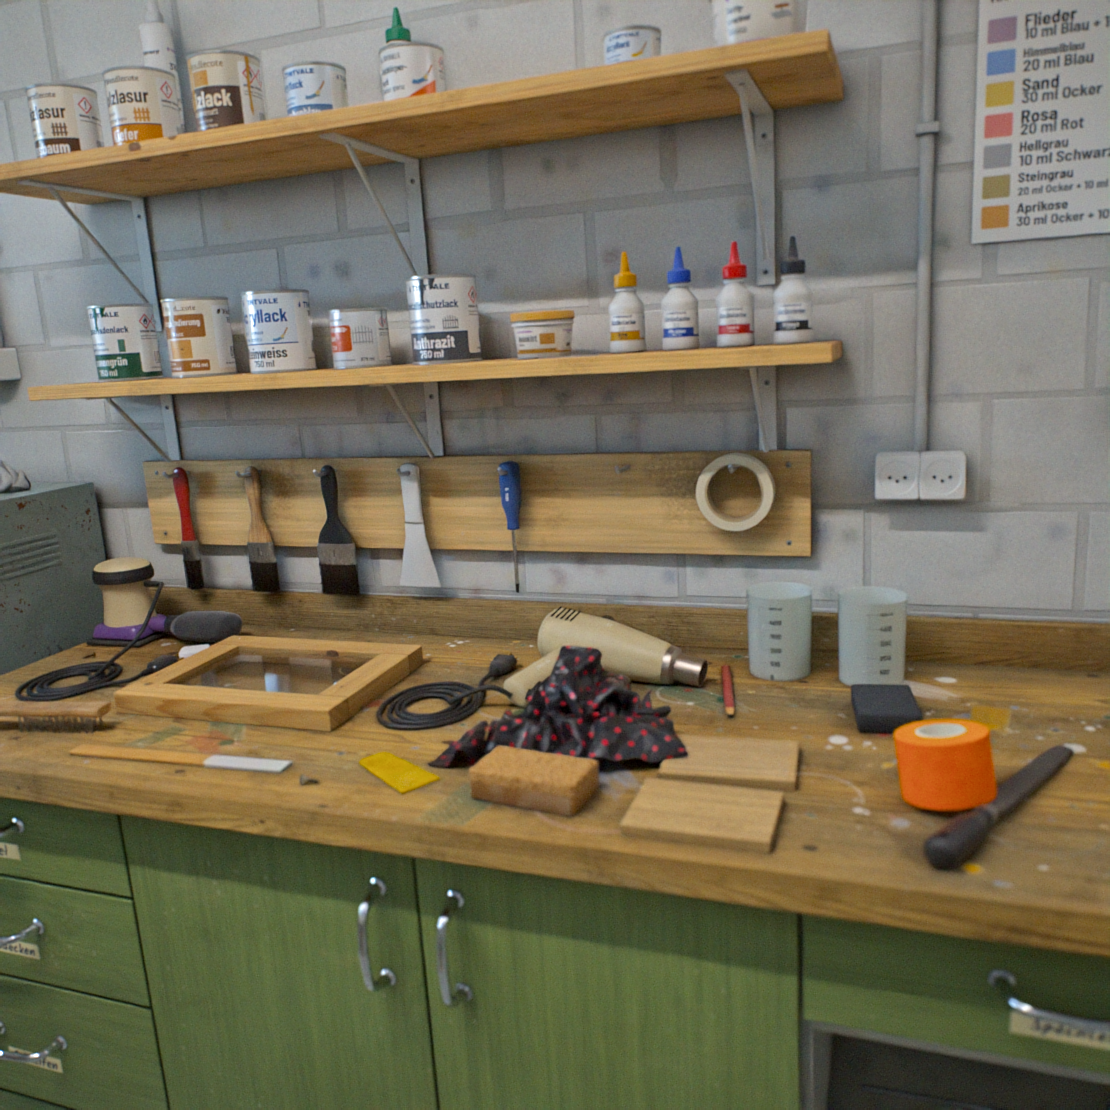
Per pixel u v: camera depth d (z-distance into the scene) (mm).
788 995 898
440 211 1435
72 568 1717
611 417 1416
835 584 1358
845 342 1282
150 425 1711
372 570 1618
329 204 1494
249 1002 1146
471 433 1499
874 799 947
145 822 1138
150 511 1726
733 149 1276
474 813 967
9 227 1718
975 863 826
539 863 917
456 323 1322
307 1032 1124
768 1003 907
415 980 1050
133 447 1734
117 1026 1239
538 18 1324
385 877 1032
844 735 1098
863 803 940
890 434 1289
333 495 1553
